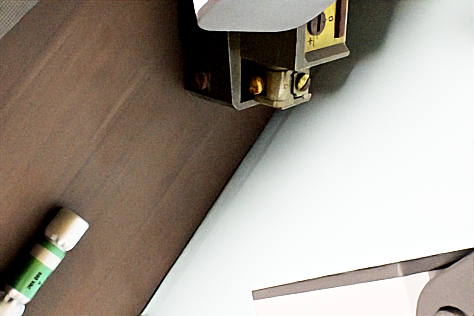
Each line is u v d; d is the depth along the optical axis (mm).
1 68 246
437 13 358
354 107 349
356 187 323
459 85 328
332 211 322
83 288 304
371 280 82
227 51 286
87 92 276
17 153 261
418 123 327
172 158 322
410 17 364
